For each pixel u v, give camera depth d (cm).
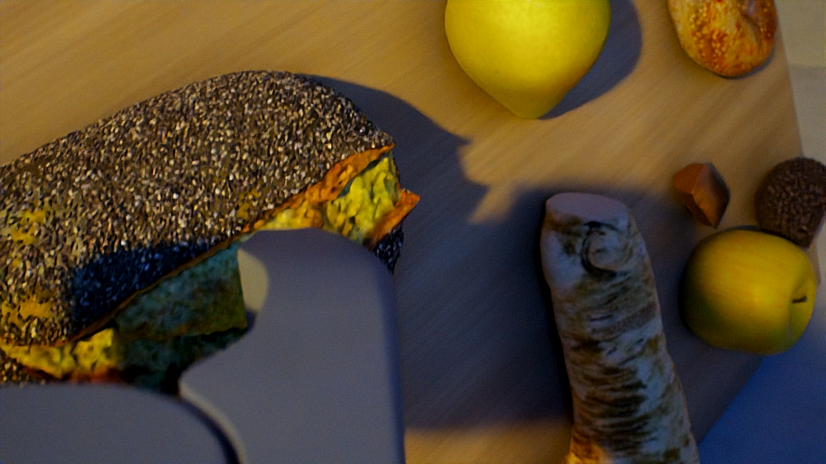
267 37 28.0
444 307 35.9
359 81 30.8
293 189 23.9
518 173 37.2
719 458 53.7
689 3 39.8
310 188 24.4
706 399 52.7
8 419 7.8
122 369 22.7
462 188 35.2
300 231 15.4
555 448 43.2
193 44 26.4
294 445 7.4
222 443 8.0
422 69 32.6
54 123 24.0
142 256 21.4
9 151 23.3
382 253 26.8
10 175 21.3
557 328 39.4
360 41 30.5
